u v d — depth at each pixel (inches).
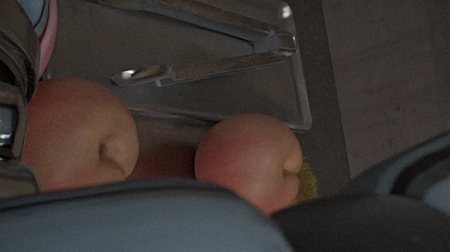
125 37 22.80
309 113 29.40
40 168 16.74
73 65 20.91
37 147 16.72
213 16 24.89
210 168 22.72
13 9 9.54
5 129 9.20
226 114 25.80
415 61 34.09
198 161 23.21
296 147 23.35
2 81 9.50
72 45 21.05
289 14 30.05
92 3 22.03
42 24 10.62
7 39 9.36
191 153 24.22
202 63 23.89
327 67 32.44
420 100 33.82
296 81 29.65
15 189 8.23
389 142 34.53
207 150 22.88
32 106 17.02
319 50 32.23
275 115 28.18
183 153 23.92
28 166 8.81
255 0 28.71
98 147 17.16
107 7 22.48
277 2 29.58
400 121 34.30
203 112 24.79
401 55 34.51
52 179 16.82
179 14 24.09
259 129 22.58
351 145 35.64
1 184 8.20
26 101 9.46
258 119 22.90
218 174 22.56
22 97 9.37
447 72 33.19
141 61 23.11
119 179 17.70
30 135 16.80
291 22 30.02
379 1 35.34
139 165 22.27
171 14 23.99
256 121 22.81
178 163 23.63
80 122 16.84
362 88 35.52
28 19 10.13
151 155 22.76
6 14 9.40
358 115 35.54
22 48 9.54
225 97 26.02
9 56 9.47
